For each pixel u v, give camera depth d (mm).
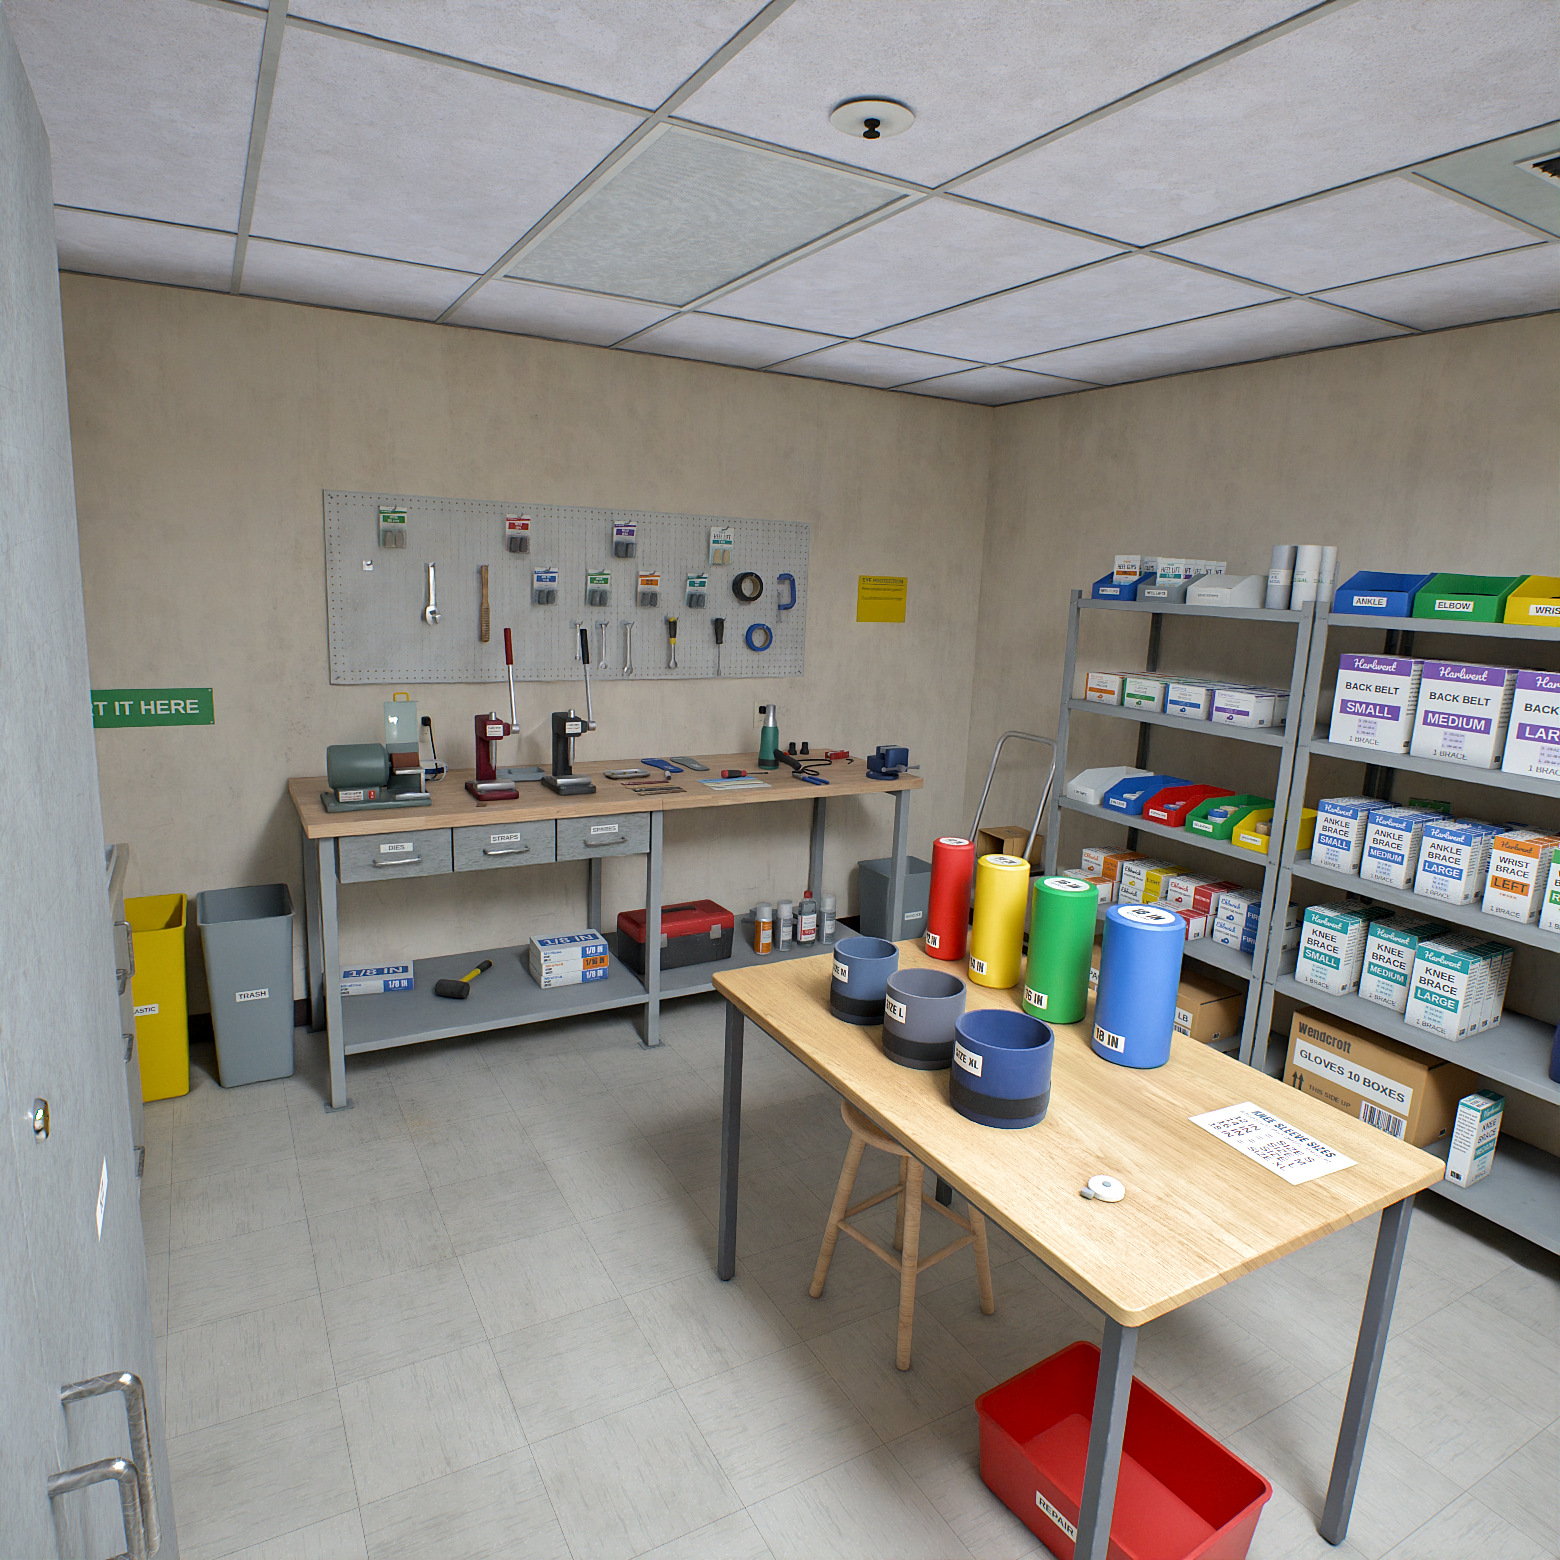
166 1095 3060
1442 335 2903
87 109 1798
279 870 3465
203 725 3269
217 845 3356
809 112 1734
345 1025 3170
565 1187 2723
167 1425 1905
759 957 3889
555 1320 2235
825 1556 1710
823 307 3008
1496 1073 2479
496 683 3710
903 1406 2038
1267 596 3056
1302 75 1520
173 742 3236
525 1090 3221
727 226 2334
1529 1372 2172
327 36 1529
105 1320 761
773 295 2903
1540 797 2759
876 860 4495
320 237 2514
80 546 3017
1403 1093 2757
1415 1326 2308
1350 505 3176
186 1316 2187
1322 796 3318
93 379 2954
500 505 3577
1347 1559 1729
